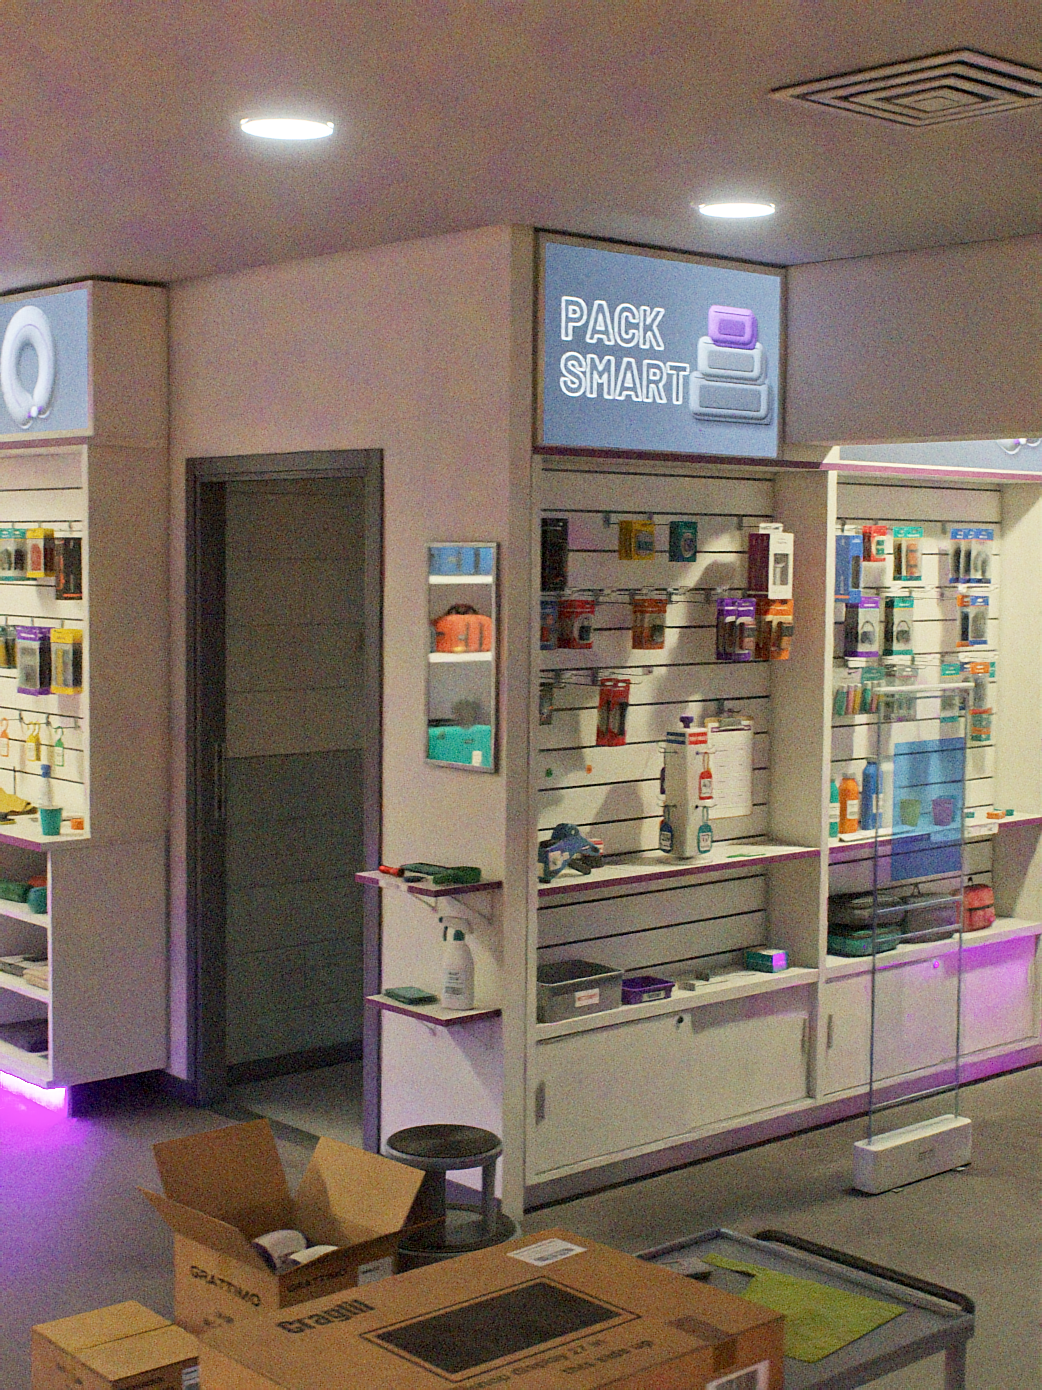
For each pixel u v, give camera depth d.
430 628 5.524
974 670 6.829
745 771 6.249
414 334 5.545
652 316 5.606
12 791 7.379
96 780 6.408
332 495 6.932
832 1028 6.314
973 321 5.476
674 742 5.898
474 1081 5.480
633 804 5.977
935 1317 3.234
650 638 5.841
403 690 5.646
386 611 5.689
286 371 6.008
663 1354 2.781
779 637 6.123
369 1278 4.380
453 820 5.503
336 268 5.801
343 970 7.089
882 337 5.709
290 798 6.889
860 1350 3.098
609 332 5.498
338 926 7.062
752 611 6.049
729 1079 6.051
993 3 3.102
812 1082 6.299
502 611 5.315
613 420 5.528
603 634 5.851
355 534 7.009
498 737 5.347
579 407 5.439
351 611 7.018
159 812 6.573
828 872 6.615
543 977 5.743
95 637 6.374
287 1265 4.333
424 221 5.224
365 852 5.803
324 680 6.957
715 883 6.244
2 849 6.869
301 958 6.962
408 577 5.608
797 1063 6.263
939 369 5.566
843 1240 5.328
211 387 6.316
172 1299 4.864
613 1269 3.108
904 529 6.524
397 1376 2.699
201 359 6.352
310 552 6.884
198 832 6.471
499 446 5.297
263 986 6.860
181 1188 4.537
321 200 4.923
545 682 5.590
